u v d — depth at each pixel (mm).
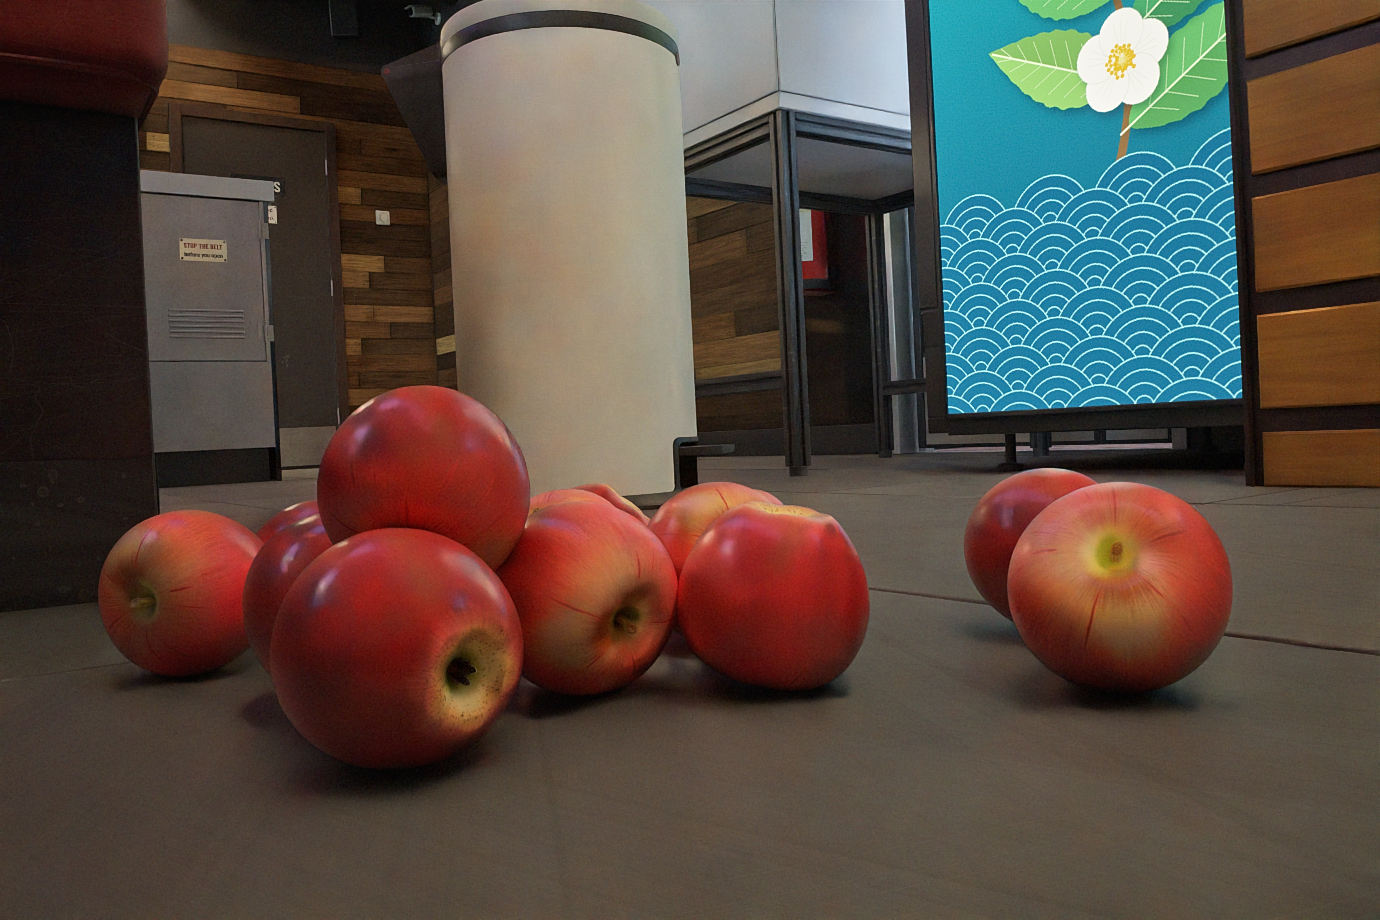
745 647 365
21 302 695
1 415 687
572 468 1364
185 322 3479
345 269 6167
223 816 280
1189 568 331
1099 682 345
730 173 2604
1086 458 2327
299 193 5989
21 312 695
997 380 1847
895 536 910
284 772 317
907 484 1653
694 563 385
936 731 329
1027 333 1790
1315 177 1185
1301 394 1200
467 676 307
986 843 240
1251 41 1225
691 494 468
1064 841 238
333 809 282
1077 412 1712
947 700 365
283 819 276
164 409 3439
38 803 296
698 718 358
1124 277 1636
